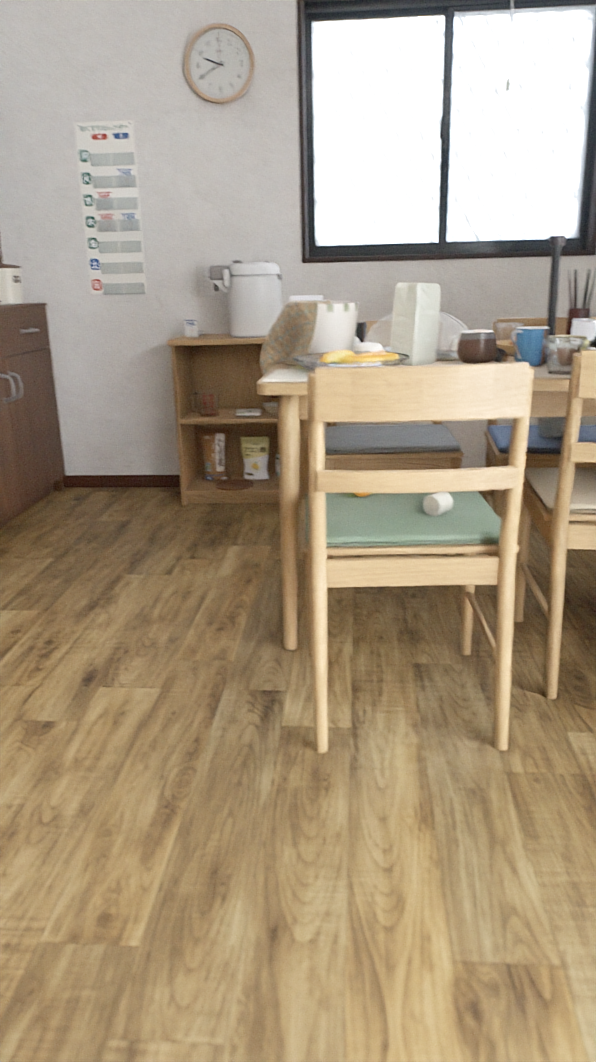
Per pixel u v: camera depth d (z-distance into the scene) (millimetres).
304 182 3280
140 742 1683
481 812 1438
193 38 3116
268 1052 1003
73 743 1686
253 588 2501
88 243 3431
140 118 3261
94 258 3449
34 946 1172
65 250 3450
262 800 1486
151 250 3421
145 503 3485
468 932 1177
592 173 3256
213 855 1348
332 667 1984
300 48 3128
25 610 2379
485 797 1478
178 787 1531
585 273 3310
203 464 3679
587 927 1181
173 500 3521
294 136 3236
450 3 3109
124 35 3171
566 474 1675
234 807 1469
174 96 3225
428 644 2093
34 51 3215
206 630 2211
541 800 1466
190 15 3130
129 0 3131
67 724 1759
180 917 1219
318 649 1580
